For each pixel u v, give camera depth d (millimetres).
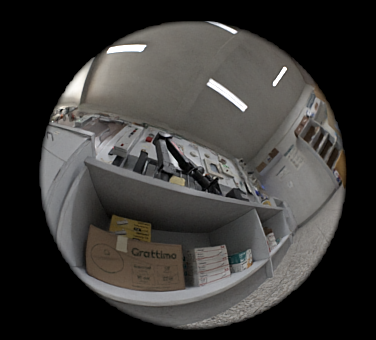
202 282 237
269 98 1786
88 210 245
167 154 508
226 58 1125
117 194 340
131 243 246
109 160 690
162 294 143
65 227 76
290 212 1459
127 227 334
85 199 224
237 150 3114
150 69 1242
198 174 598
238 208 536
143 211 451
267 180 2661
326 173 818
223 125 2488
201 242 793
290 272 145
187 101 1810
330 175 644
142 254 240
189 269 316
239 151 3147
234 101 1944
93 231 182
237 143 2922
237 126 2514
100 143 721
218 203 452
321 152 978
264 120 2332
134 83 1403
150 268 216
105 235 206
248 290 188
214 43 788
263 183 2773
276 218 997
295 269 133
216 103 2048
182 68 1357
